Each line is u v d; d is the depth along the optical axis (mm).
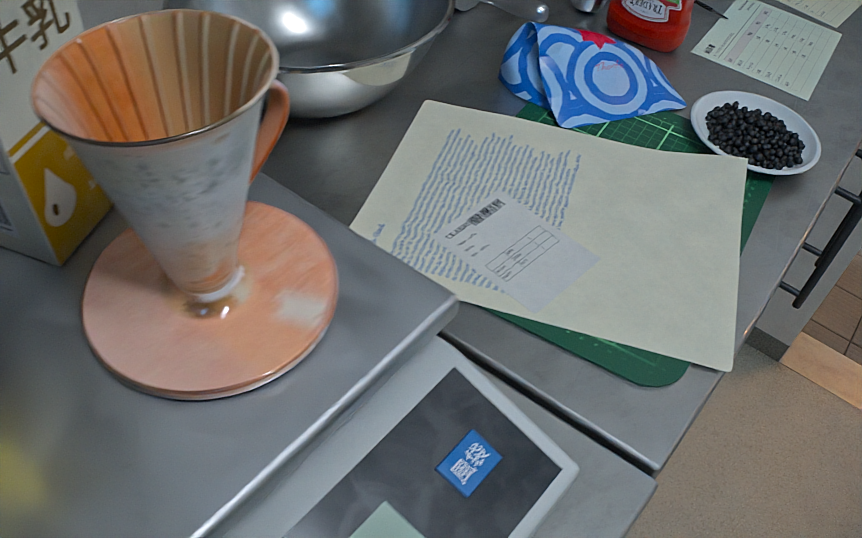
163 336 343
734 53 751
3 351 341
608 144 627
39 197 345
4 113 305
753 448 1392
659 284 525
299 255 381
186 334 344
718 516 1295
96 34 284
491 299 507
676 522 1285
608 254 542
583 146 623
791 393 1482
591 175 599
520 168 599
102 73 290
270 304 359
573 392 465
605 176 599
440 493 360
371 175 587
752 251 558
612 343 489
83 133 283
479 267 525
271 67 270
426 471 362
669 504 1308
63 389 330
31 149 329
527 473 380
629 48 679
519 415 394
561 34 645
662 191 592
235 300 356
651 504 1307
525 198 576
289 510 332
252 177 340
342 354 355
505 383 480
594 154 617
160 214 282
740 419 1435
